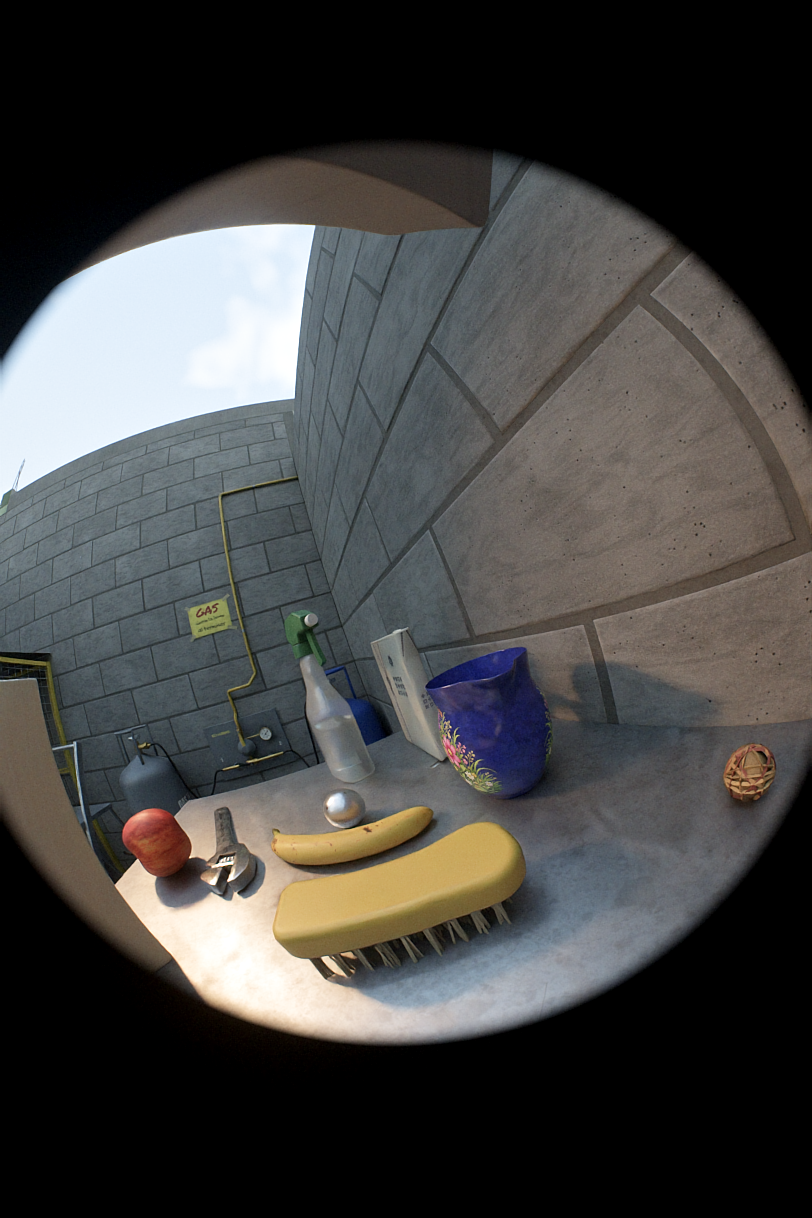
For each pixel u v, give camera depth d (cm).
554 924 5.5
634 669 17.8
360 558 81.7
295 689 130.0
